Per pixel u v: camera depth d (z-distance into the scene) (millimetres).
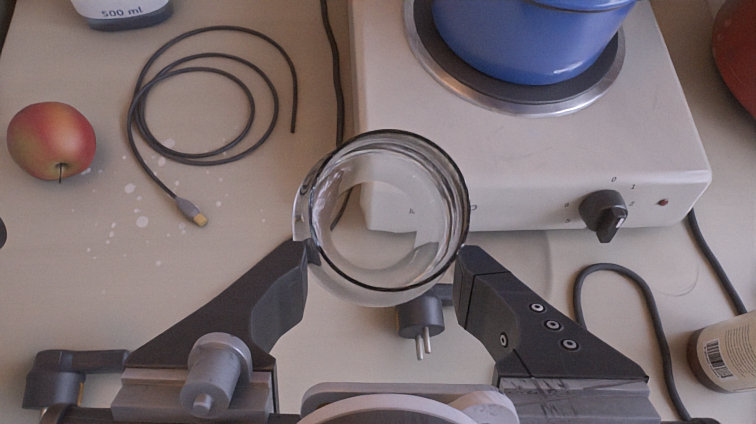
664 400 404
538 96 407
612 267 440
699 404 404
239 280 183
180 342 151
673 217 431
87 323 393
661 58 444
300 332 403
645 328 426
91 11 478
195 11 524
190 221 433
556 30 352
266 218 439
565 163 393
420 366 400
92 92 476
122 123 466
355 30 436
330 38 516
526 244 448
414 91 409
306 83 499
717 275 451
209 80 491
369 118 396
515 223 421
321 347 400
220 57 503
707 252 453
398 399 111
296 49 514
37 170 400
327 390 119
